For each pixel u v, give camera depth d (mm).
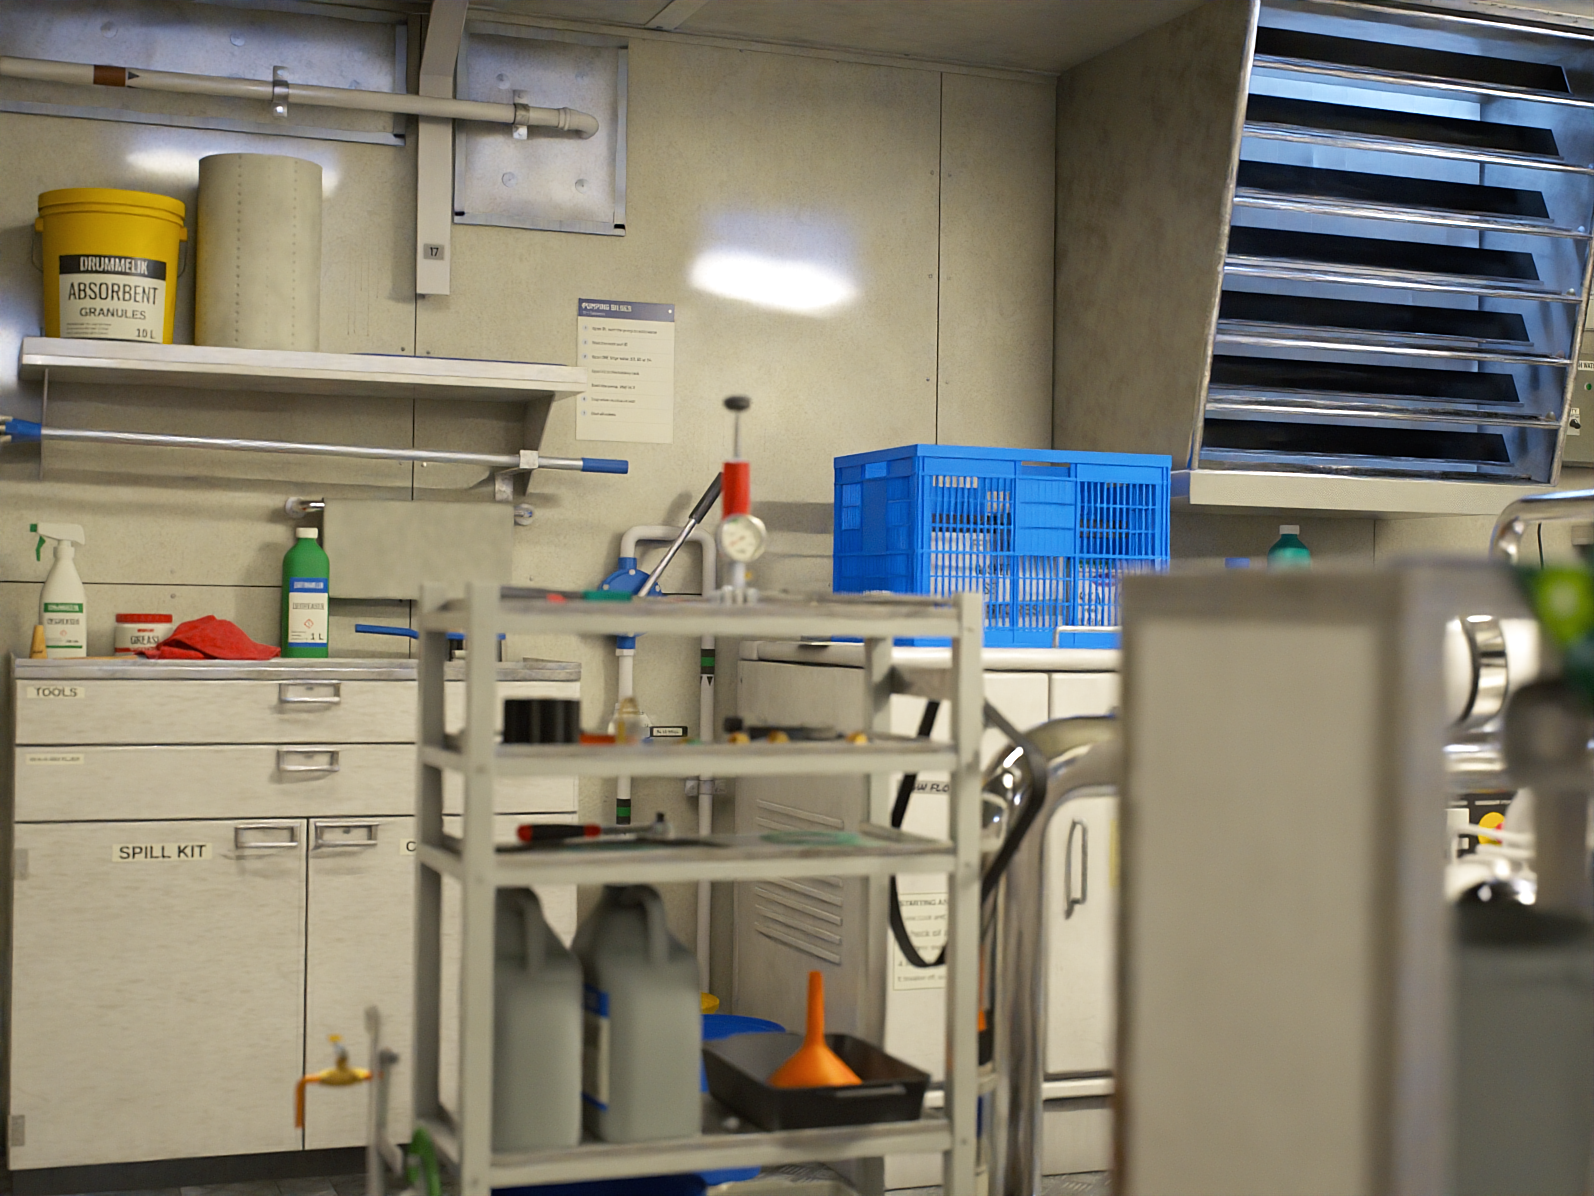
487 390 4095
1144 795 1373
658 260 4464
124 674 3667
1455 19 4218
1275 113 4322
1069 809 3910
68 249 3819
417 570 4203
